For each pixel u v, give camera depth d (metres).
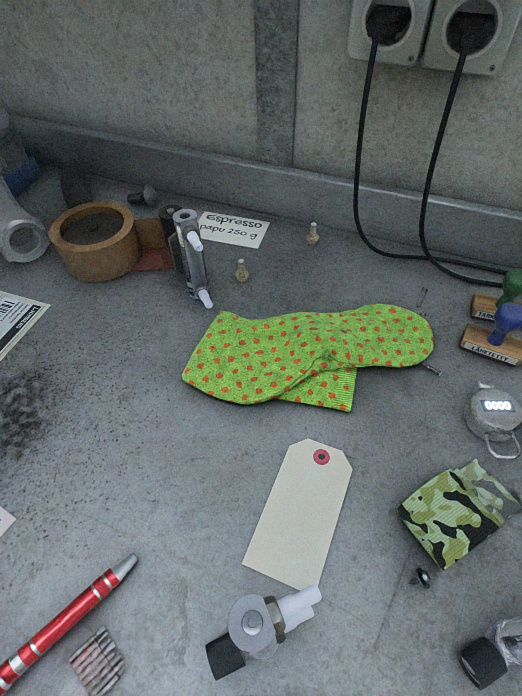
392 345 0.452
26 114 0.694
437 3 0.360
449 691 0.288
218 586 0.329
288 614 0.233
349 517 0.359
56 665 0.301
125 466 0.390
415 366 0.453
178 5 0.491
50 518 0.363
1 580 0.334
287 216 0.614
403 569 0.334
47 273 0.554
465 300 0.511
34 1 0.550
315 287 0.529
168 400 0.433
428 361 0.457
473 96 0.450
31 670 0.299
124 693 0.291
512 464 0.385
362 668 0.297
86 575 0.336
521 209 0.516
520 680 0.291
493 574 0.331
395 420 0.414
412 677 0.293
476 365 0.453
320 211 0.588
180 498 0.371
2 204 0.510
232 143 0.595
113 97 0.611
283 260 0.561
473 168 0.502
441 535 0.304
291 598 0.237
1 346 0.476
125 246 0.525
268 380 0.419
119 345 0.478
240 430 0.411
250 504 0.367
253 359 0.440
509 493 0.364
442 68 0.392
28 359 0.468
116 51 0.559
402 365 0.443
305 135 0.548
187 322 0.497
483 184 0.511
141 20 0.518
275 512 0.361
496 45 0.366
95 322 0.500
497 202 0.521
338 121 0.520
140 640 0.309
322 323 0.453
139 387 0.443
